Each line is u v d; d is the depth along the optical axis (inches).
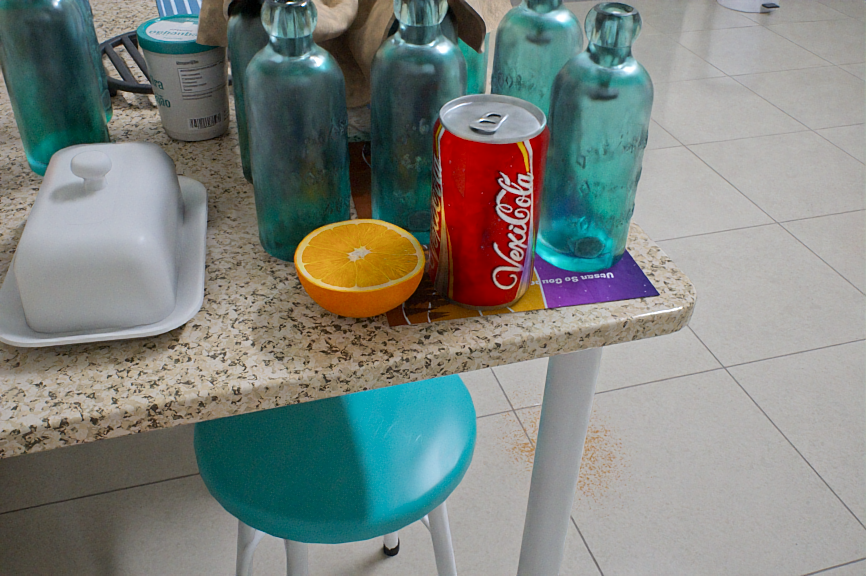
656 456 56.65
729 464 56.24
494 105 19.22
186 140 27.22
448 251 19.46
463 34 24.35
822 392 62.35
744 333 67.89
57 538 49.97
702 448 57.37
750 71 115.65
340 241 19.99
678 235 79.95
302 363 18.57
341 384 18.61
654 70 114.99
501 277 19.56
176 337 19.19
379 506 30.45
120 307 18.72
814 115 103.97
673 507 53.13
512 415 59.50
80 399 17.46
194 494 52.96
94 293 18.40
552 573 29.00
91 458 55.16
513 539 50.81
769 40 126.37
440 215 19.17
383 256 19.51
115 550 49.40
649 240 23.15
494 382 62.29
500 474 54.99
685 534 51.44
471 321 19.97
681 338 67.14
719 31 129.17
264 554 49.45
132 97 30.11
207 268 21.47
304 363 18.57
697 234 80.19
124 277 18.33
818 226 82.04
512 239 19.01
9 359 18.42
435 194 19.13
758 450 57.36
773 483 54.98
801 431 58.96
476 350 19.25
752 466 56.15
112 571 48.23
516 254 19.35
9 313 18.99
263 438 32.59
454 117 18.65
